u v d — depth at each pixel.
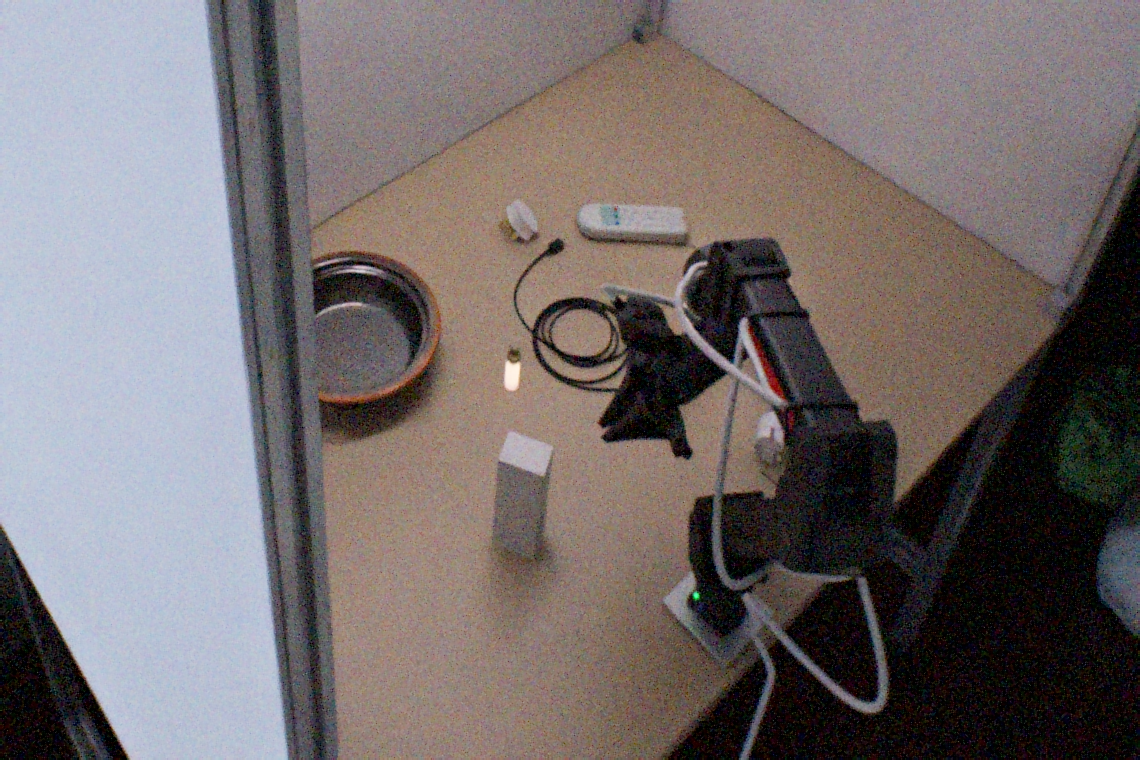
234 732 0.720
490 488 1.425
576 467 1.447
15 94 0.596
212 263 0.443
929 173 1.773
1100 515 2.358
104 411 0.694
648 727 1.215
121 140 0.480
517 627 1.295
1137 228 2.964
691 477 1.438
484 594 1.323
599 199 1.803
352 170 1.757
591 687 1.246
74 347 0.698
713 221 1.768
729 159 1.873
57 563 1.106
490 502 1.410
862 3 1.762
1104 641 2.164
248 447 0.489
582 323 1.619
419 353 1.520
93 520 0.860
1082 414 2.312
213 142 0.398
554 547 1.367
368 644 1.280
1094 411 2.283
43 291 0.713
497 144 1.897
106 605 0.954
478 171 1.849
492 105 1.922
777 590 1.328
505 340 1.596
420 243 1.731
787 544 0.988
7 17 0.555
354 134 1.723
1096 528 2.336
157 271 0.504
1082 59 1.523
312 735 0.654
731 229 1.756
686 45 2.089
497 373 1.554
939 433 1.487
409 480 1.433
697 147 1.894
